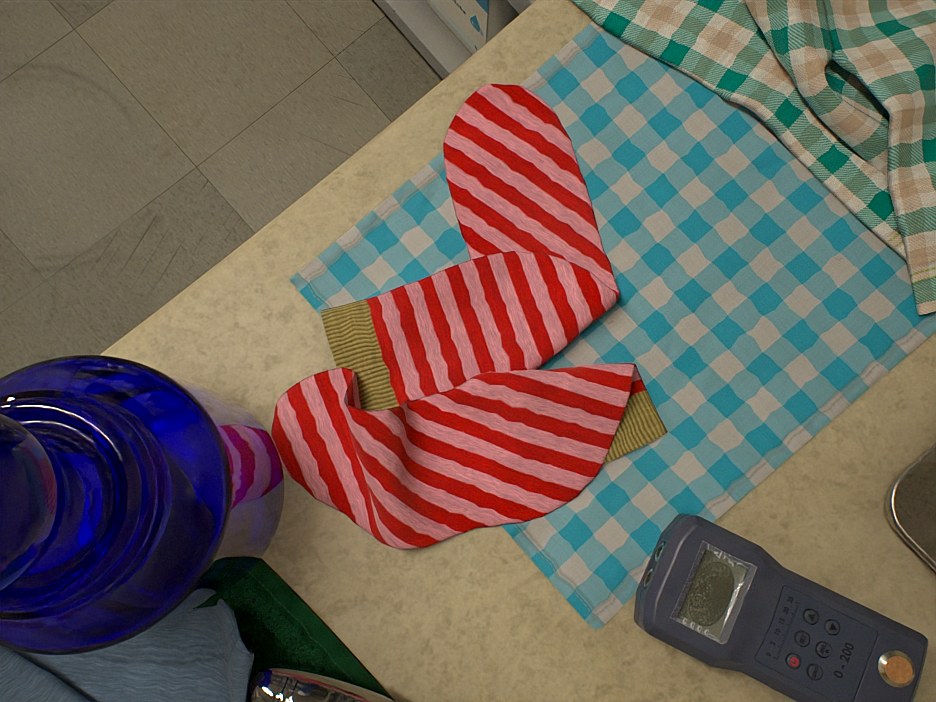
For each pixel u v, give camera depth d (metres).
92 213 1.360
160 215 1.362
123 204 1.364
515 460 0.411
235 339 0.426
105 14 1.408
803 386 0.426
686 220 0.438
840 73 0.440
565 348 0.427
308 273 0.430
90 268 1.348
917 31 0.433
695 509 0.416
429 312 0.424
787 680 0.383
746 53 0.446
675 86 0.448
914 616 0.412
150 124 1.383
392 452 0.387
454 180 0.436
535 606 0.409
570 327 0.412
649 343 0.428
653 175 0.441
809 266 0.435
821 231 0.438
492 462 0.415
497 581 0.410
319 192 0.438
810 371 0.427
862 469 0.421
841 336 0.430
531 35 0.452
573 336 0.414
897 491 0.402
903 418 0.425
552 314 0.414
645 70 0.449
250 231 1.361
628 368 0.412
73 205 1.362
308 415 0.417
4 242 1.351
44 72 1.392
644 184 0.440
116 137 1.379
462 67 0.451
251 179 1.374
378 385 0.420
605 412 0.413
